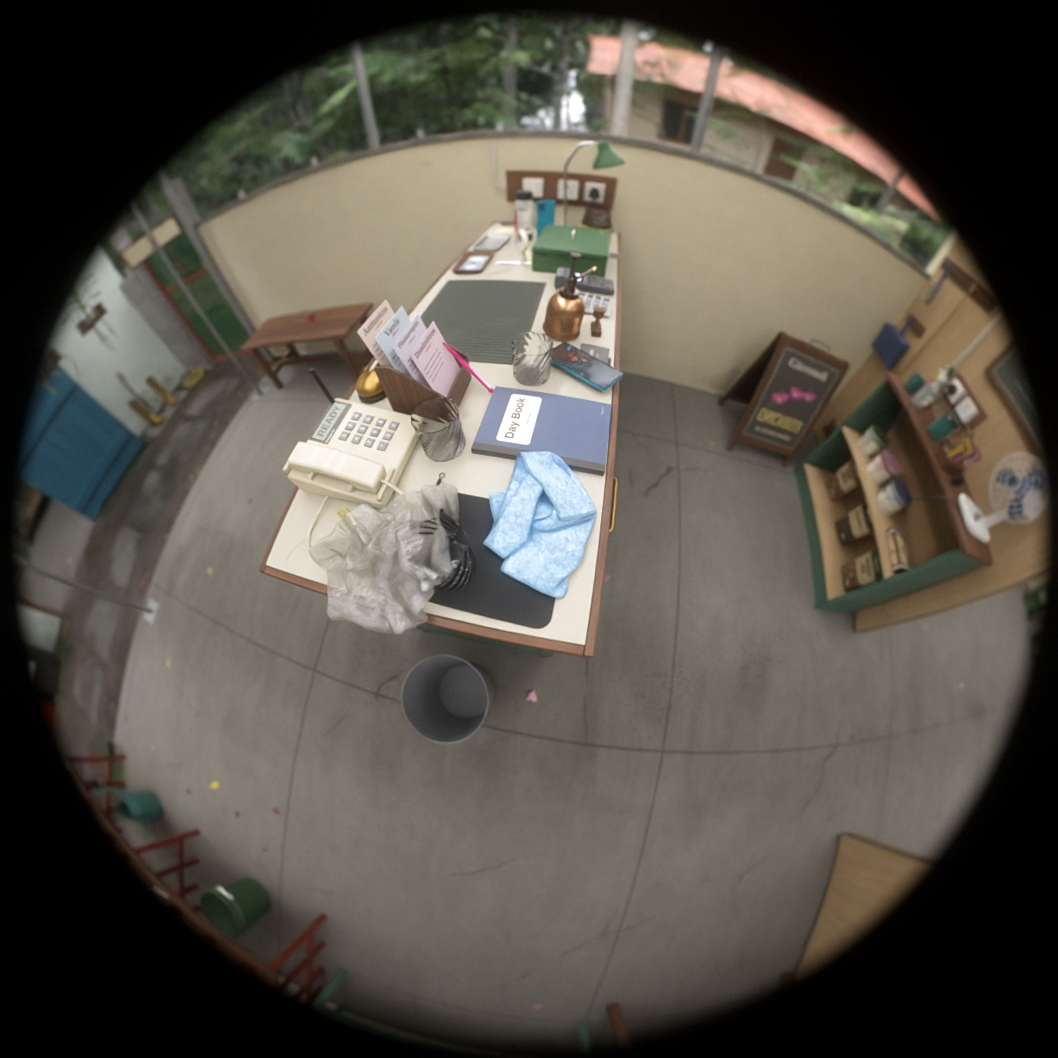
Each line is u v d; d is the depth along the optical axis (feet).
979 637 3.678
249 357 7.199
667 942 2.325
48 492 3.184
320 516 1.685
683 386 6.236
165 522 4.932
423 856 3.001
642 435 5.633
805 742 3.470
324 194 3.278
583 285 2.573
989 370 1.491
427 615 1.478
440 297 2.602
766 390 4.443
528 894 2.807
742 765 3.443
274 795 3.137
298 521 1.672
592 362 2.080
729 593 4.469
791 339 3.658
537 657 4.149
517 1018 1.711
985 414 1.702
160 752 3.032
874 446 3.518
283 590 4.435
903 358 3.099
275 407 6.130
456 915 2.622
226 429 5.958
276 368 6.013
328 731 3.637
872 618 3.723
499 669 4.083
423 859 2.982
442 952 2.306
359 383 1.941
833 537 4.440
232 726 3.487
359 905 2.549
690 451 5.516
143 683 3.501
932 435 2.340
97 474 4.657
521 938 2.479
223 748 3.313
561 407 1.937
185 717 3.407
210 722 3.453
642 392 6.100
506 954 2.342
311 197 3.281
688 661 4.091
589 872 2.942
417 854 3.008
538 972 2.187
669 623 4.312
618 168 2.849
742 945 2.093
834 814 2.879
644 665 4.090
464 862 2.997
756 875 2.665
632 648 4.185
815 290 3.443
